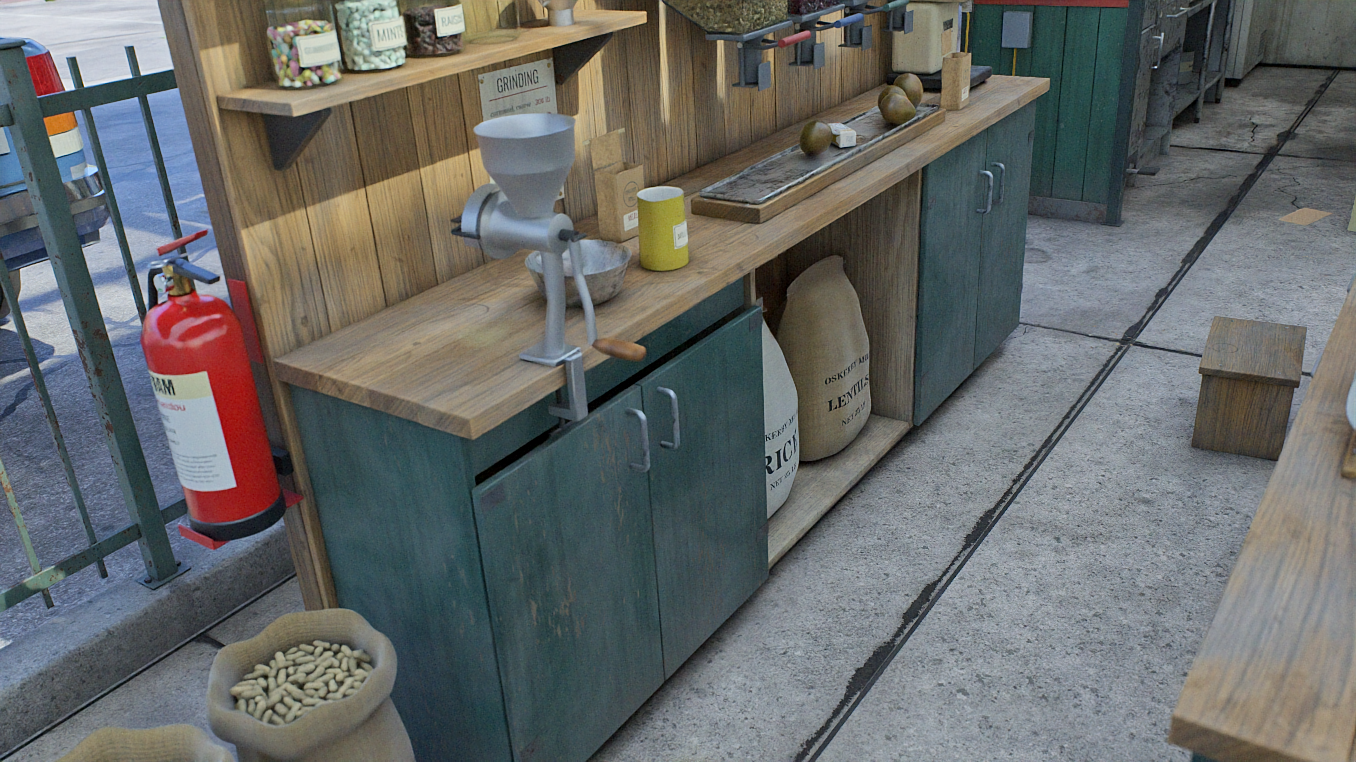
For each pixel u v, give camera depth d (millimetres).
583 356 1797
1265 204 4994
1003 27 4762
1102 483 3013
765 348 2662
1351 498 1330
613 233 2264
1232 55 6957
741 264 2143
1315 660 1085
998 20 4811
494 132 1677
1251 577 1207
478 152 2133
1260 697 1045
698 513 2260
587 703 2065
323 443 1888
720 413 2251
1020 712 2264
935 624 2527
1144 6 4505
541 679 1932
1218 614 1155
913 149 2779
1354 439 1426
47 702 2388
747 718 2294
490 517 1735
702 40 2660
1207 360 3067
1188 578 2622
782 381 2678
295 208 1824
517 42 1940
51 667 2382
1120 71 4615
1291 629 1128
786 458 2709
